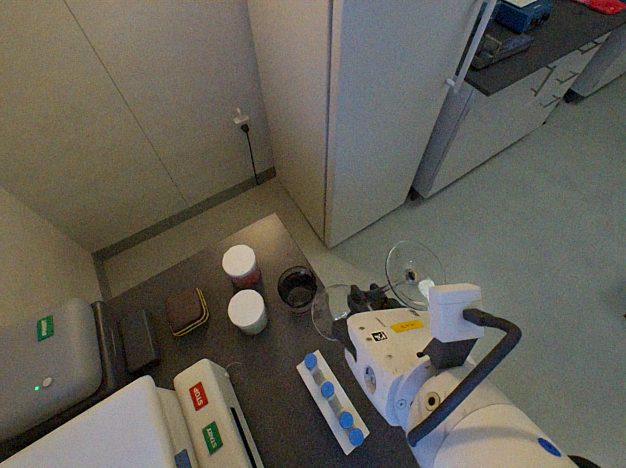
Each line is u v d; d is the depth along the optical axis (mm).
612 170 2170
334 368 668
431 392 226
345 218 1568
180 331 670
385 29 841
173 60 1218
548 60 1349
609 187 2085
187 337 697
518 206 1984
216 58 1310
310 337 702
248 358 676
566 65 1669
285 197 1990
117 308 730
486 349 1508
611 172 2160
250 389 643
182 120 1416
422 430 205
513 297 1654
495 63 1328
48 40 968
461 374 233
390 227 1880
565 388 1422
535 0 1457
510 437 185
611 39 2169
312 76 1003
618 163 2208
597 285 1699
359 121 1064
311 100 1087
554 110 2522
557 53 1381
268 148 1865
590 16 1581
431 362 253
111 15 1014
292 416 619
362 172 1332
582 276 1727
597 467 177
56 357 523
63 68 1038
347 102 959
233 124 1596
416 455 221
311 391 585
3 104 1012
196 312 681
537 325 1575
